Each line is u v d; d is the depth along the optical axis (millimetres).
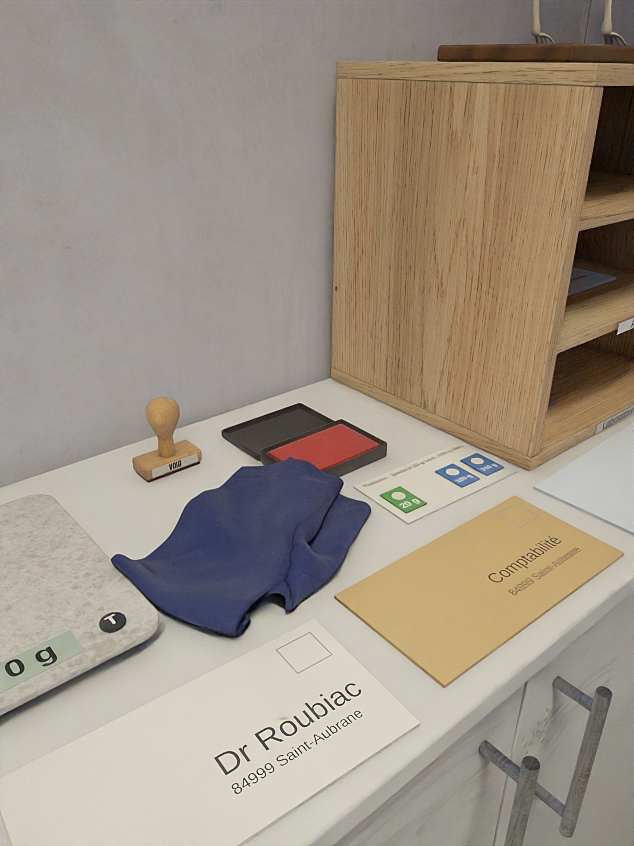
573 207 577
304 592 516
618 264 898
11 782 386
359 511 609
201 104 671
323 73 748
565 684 550
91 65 595
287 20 699
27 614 482
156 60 629
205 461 705
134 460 674
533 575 548
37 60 567
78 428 709
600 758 742
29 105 575
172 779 389
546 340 633
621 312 735
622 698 713
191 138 677
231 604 488
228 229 741
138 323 711
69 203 624
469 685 454
